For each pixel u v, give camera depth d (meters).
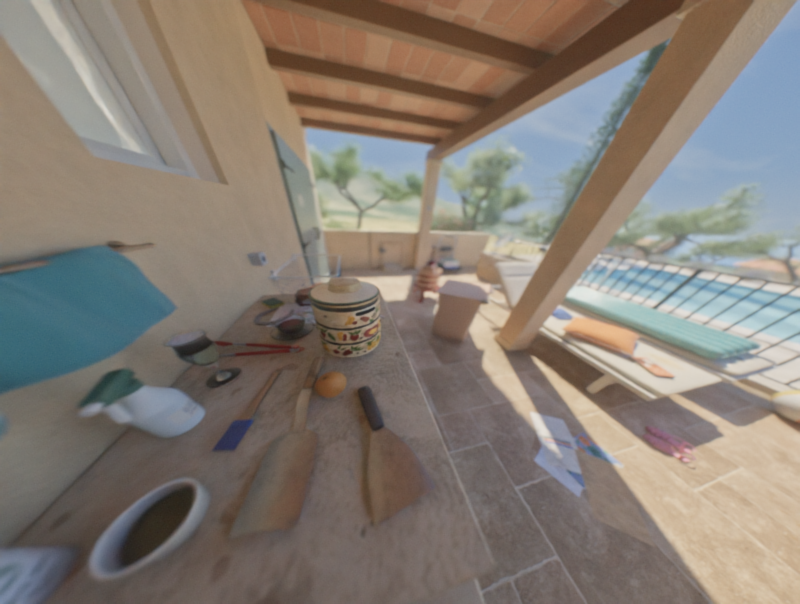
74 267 0.283
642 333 1.629
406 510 0.284
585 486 0.881
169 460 0.325
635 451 1.030
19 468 0.253
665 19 0.789
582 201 1.102
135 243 0.415
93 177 0.357
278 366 0.528
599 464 0.965
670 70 0.772
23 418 0.259
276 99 1.498
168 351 0.463
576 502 0.831
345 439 0.368
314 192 2.714
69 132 0.331
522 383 1.421
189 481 0.274
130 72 0.544
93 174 0.357
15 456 0.251
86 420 0.317
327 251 3.697
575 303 2.079
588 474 0.923
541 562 0.682
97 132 0.498
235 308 0.735
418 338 1.876
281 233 1.313
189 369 0.505
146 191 0.449
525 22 1.077
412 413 0.422
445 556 0.247
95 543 0.243
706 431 1.150
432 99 1.700
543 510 0.804
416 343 1.802
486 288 1.730
